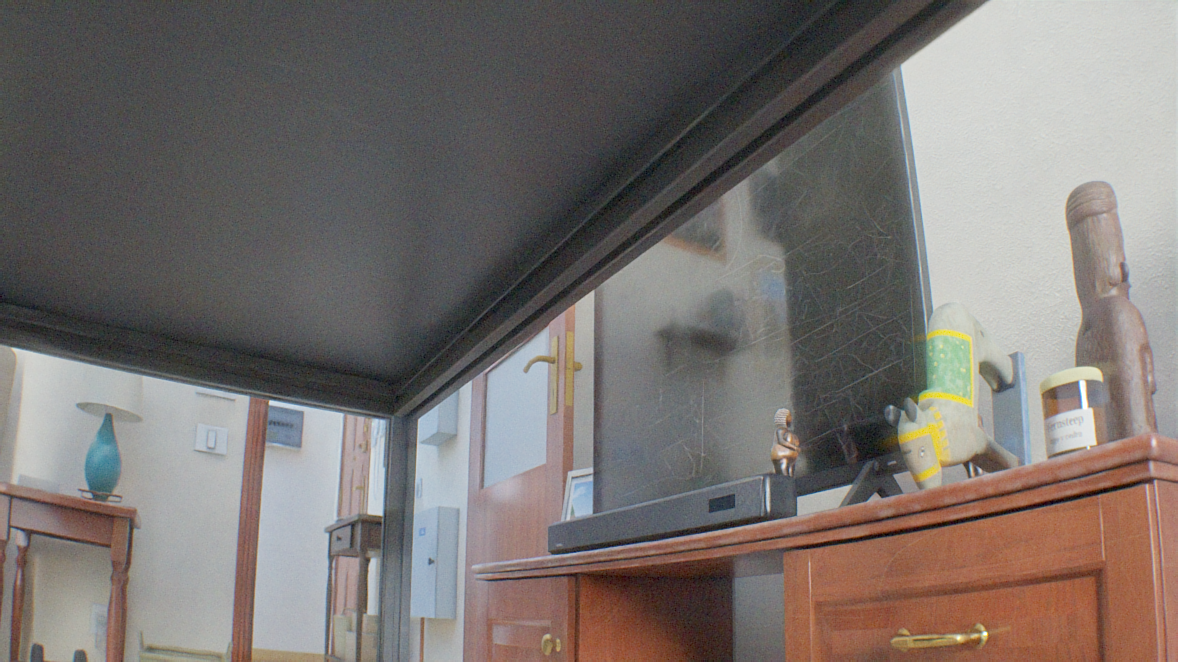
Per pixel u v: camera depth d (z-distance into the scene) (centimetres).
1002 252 117.7
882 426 105.5
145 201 73.8
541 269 84.0
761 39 52.3
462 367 105.2
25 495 169.3
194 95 58.0
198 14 49.5
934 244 131.3
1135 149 96.6
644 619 146.0
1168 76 91.8
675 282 158.9
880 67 46.2
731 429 136.4
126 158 66.0
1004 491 65.1
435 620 346.8
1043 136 112.1
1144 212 94.6
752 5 49.6
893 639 70.7
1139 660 50.9
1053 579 60.3
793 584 89.9
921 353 100.8
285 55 54.2
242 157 66.9
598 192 72.0
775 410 126.7
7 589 196.7
